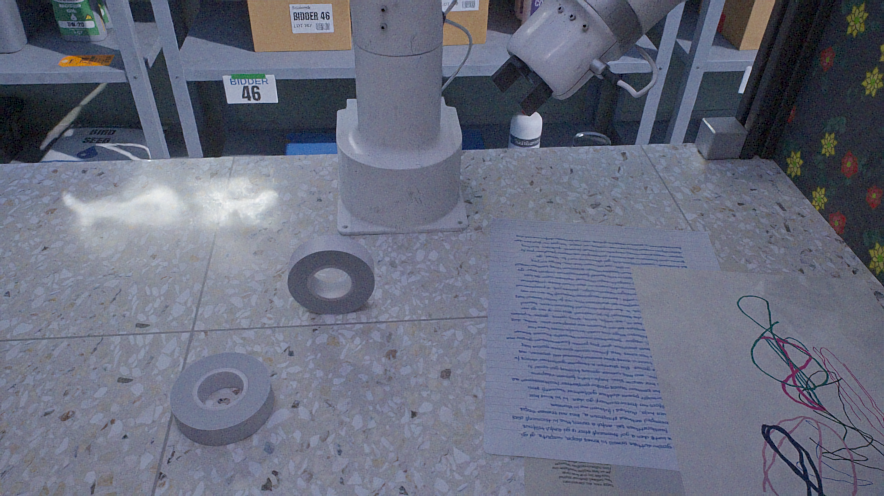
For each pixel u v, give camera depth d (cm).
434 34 57.9
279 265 63.3
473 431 49.8
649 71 171.0
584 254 65.1
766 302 60.5
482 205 71.1
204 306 59.1
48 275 61.7
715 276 62.9
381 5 54.8
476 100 226.3
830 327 58.4
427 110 62.0
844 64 66.4
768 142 77.4
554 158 78.3
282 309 59.0
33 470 46.7
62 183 72.8
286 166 76.1
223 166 75.8
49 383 52.4
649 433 49.8
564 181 74.7
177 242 65.6
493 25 185.3
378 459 47.8
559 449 48.6
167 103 218.7
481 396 52.2
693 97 176.3
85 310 58.5
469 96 224.1
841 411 51.6
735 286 62.0
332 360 54.7
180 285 61.0
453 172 66.2
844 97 66.6
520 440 49.1
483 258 64.6
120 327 57.0
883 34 61.2
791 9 68.0
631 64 169.4
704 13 163.0
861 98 64.3
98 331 56.6
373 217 66.6
